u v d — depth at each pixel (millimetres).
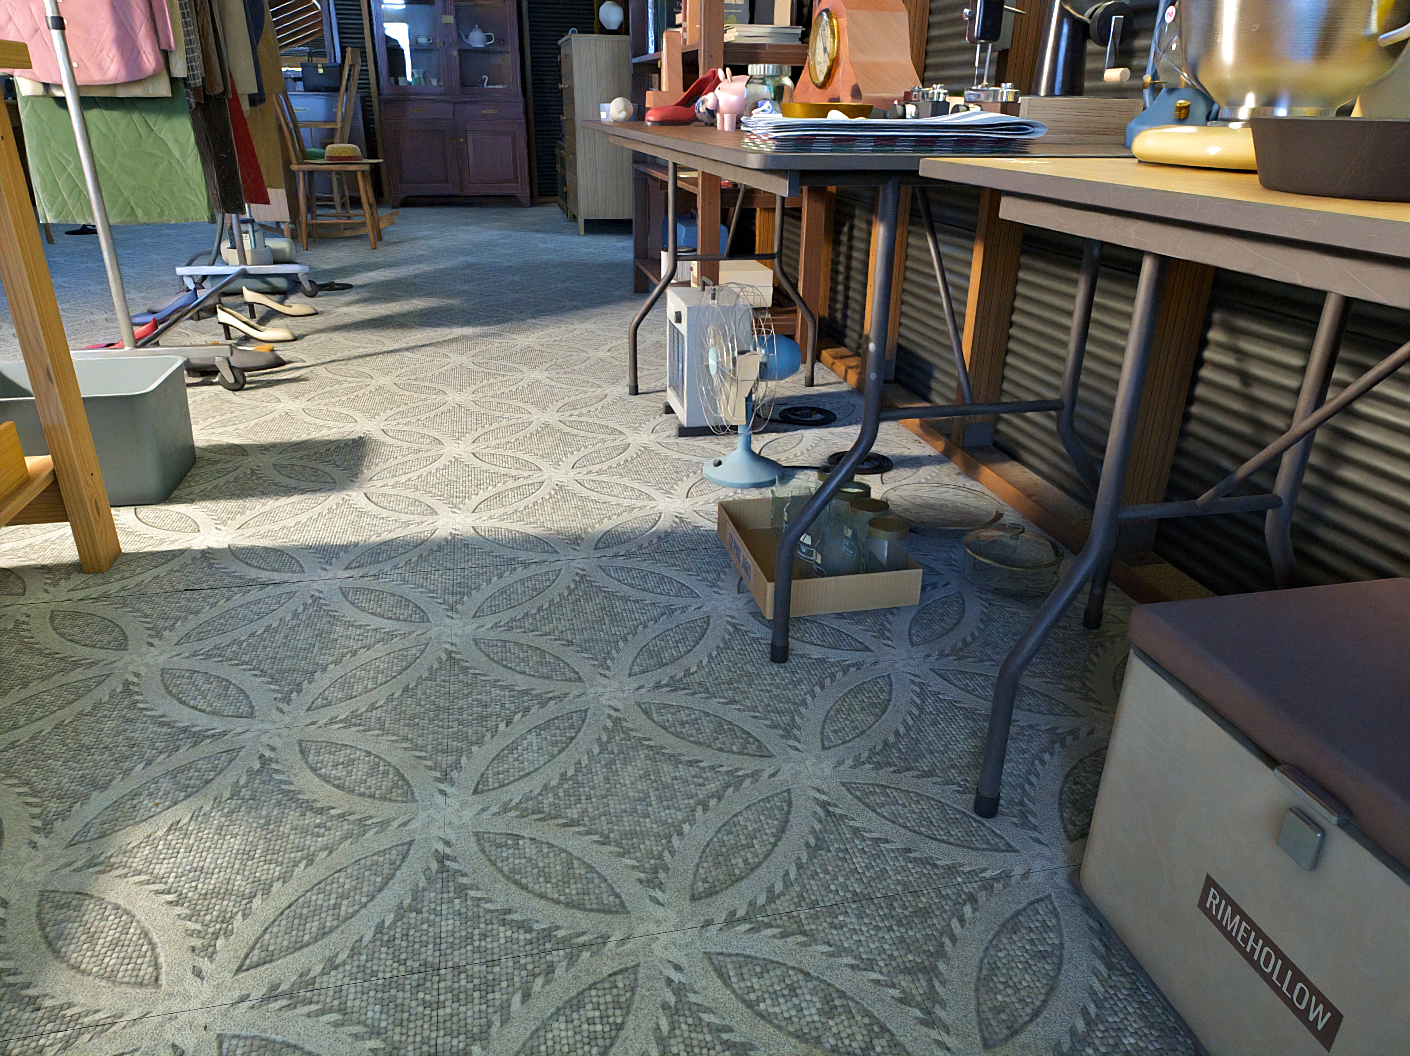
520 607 1638
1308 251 603
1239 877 812
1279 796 762
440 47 7185
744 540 1893
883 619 1618
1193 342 1615
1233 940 824
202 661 1468
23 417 1891
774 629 1469
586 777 1229
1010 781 1234
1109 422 1875
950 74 2386
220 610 1614
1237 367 1539
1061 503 1985
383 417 2601
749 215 4283
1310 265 602
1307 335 1408
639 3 3872
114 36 2481
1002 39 1929
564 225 6651
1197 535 1663
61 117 2634
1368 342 1309
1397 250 475
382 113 7215
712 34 2735
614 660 1488
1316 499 1416
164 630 1551
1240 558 1565
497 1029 894
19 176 1522
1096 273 1339
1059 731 1335
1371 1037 695
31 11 2417
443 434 2476
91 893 1039
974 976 957
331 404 2704
